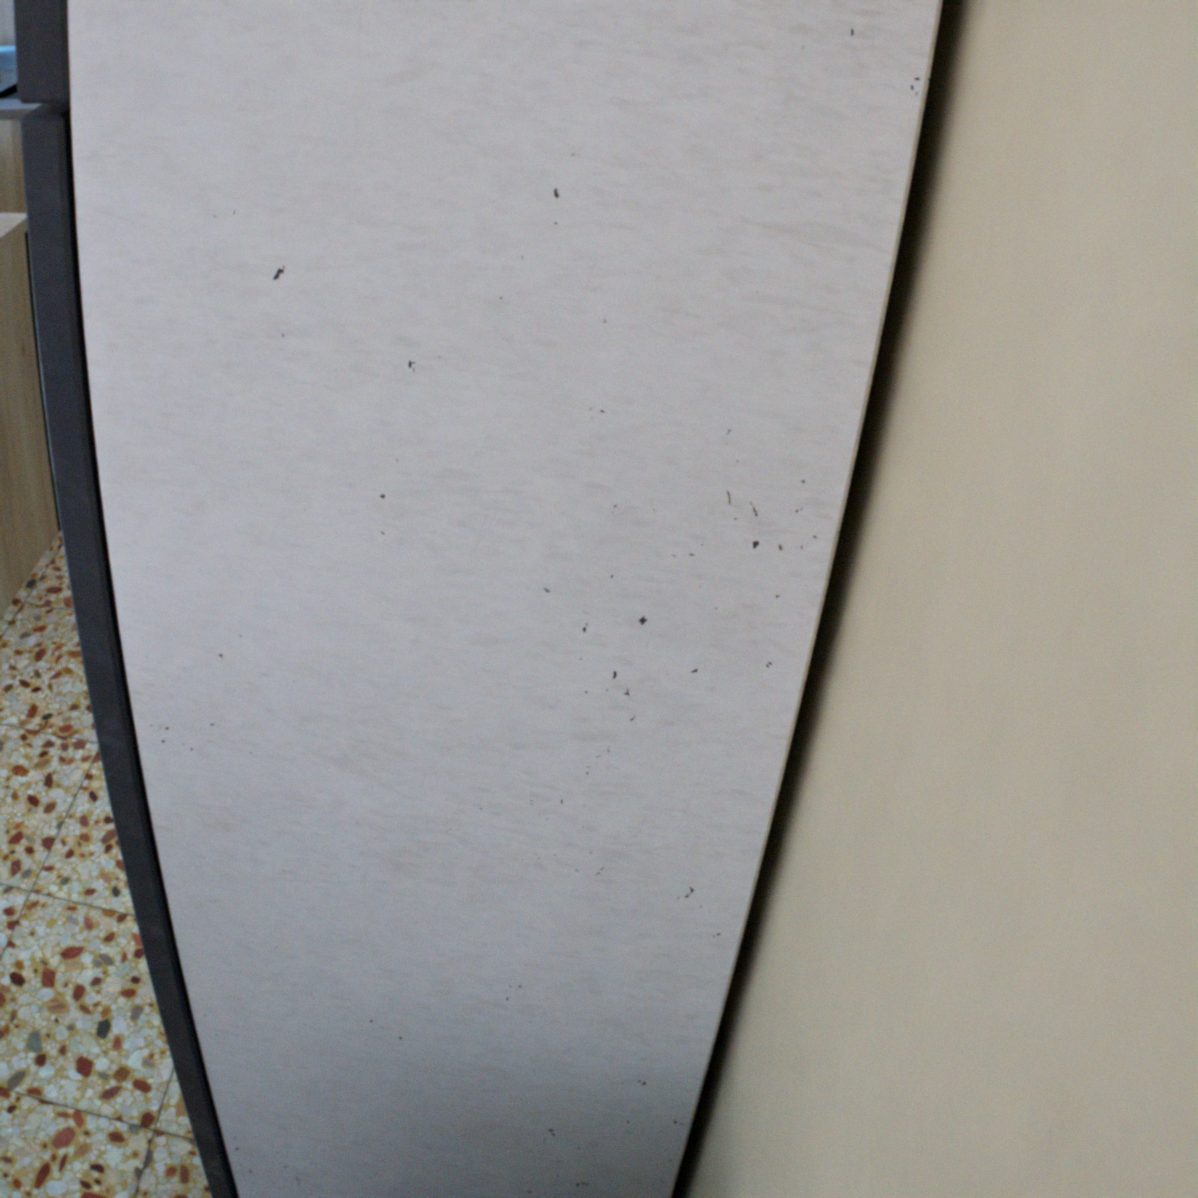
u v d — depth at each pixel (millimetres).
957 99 695
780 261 743
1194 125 373
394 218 737
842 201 720
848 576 913
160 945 1133
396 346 784
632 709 936
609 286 757
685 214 730
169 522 863
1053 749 474
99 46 674
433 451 825
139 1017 2051
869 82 678
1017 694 525
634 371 788
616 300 762
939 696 646
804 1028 876
